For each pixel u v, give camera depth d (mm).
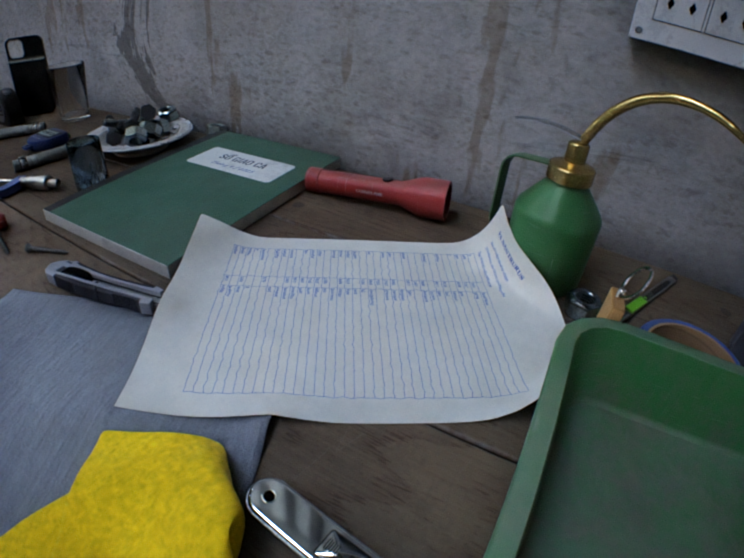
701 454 250
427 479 239
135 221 413
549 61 413
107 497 198
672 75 362
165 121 596
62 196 478
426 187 454
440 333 336
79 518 189
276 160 553
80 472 209
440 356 317
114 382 271
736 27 290
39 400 251
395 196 472
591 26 376
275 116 613
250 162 544
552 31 396
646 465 245
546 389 219
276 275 381
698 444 256
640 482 235
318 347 315
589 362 273
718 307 389
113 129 588
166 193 464
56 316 316
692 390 250
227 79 619
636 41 363
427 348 322
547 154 463
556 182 343
